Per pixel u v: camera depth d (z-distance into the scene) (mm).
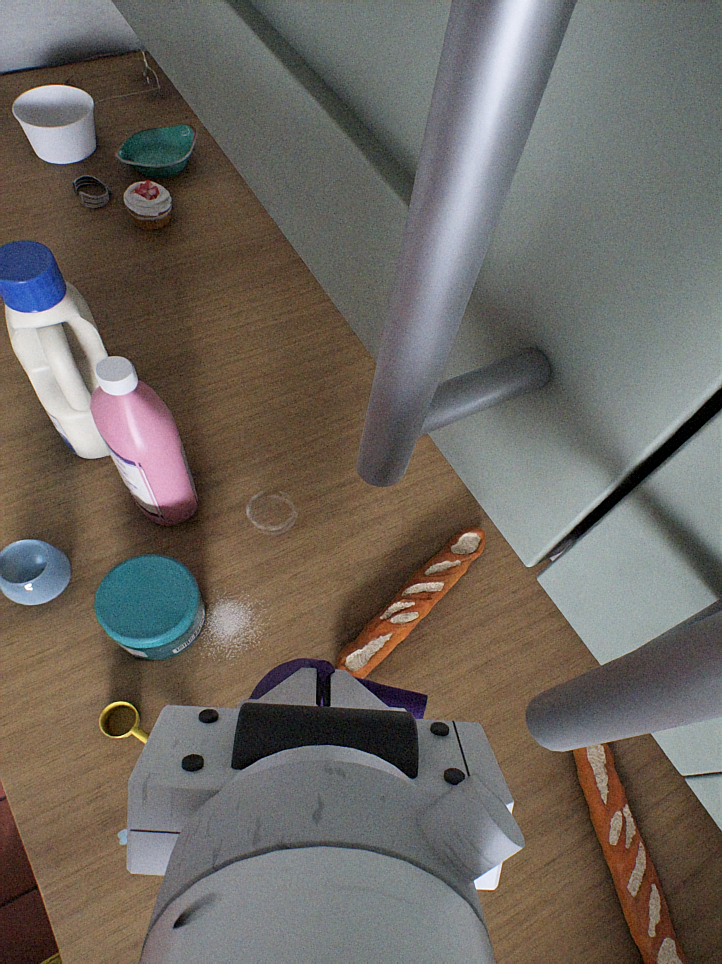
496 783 187
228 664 675
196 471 780
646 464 139
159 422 587
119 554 720
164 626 607
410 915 117
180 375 846
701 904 611
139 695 652
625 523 145
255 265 954
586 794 638
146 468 613
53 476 758
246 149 246
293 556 740
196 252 954
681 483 125
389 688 278
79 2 1098
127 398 563
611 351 126
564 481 158
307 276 954
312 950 105
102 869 577
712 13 85
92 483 759
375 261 195
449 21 66
